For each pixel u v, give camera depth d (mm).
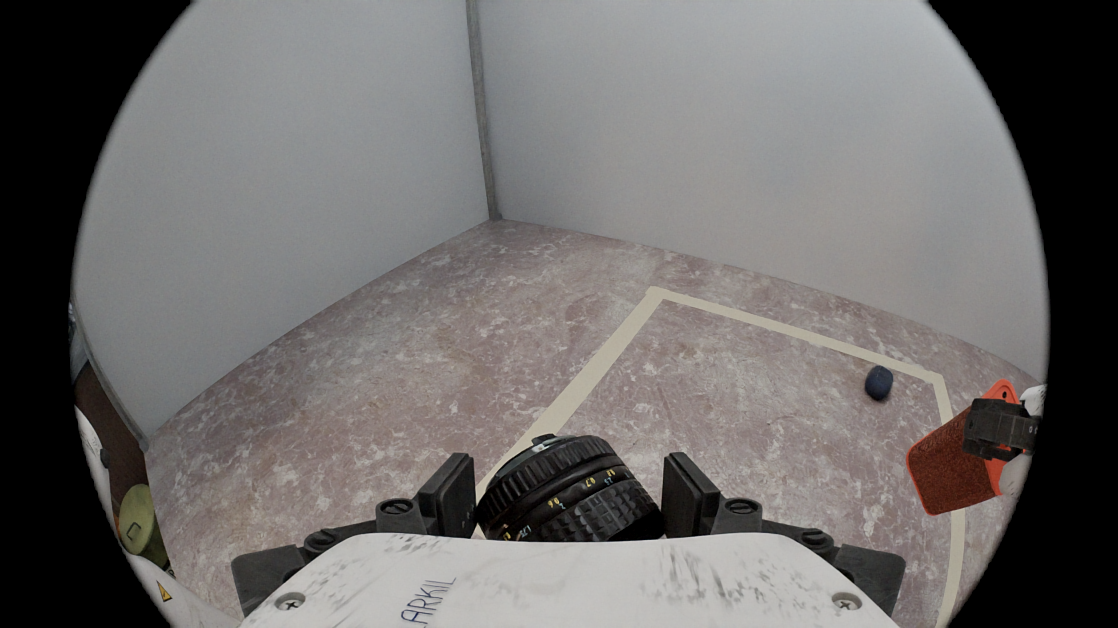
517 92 864
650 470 408
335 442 451
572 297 726
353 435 462
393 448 446
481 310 705
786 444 414
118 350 345
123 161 266
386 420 486
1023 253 329
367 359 598
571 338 621
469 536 120
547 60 772
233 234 525
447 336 642
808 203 639
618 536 106
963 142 360
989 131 289
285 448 437
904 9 287
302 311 702
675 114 698
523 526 112
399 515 84
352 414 494
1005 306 414
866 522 304
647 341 604
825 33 437
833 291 694
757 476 384
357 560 52
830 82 488
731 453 415
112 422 605
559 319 668
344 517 360
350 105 640
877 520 301
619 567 54
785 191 655
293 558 66
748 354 561
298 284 678
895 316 619
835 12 398
